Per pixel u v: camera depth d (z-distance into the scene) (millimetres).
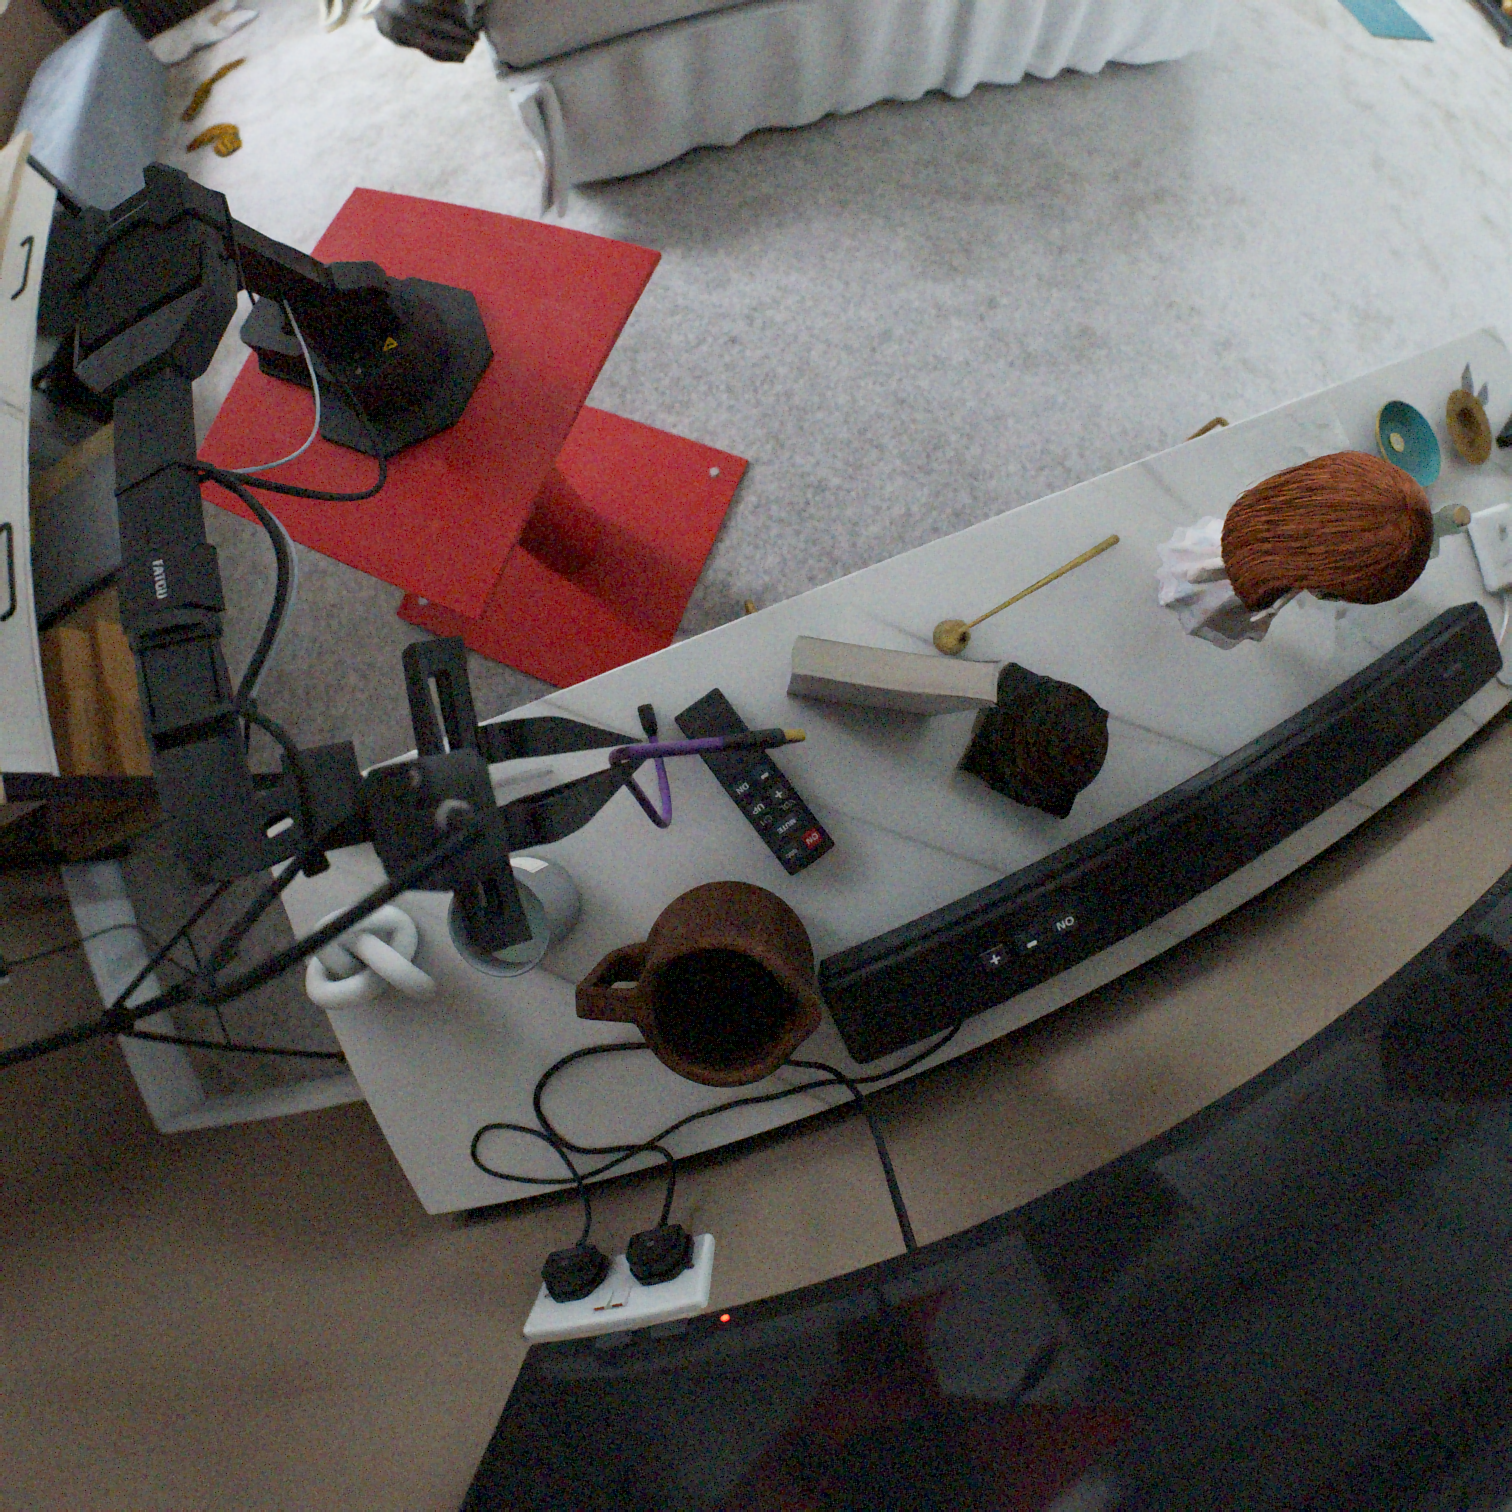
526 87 1157
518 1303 417
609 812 619
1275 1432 90
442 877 228
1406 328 1501
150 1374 275
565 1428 179
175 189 273
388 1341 371
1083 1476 107
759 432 1434
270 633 281
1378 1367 91
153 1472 163
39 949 970
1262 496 438
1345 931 493
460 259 725
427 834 230
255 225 1545
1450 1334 85
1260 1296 145
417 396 676
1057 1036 584
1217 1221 191
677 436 1420
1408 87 1691
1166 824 556
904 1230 317
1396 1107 189
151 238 280
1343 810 614
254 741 1336
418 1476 218
